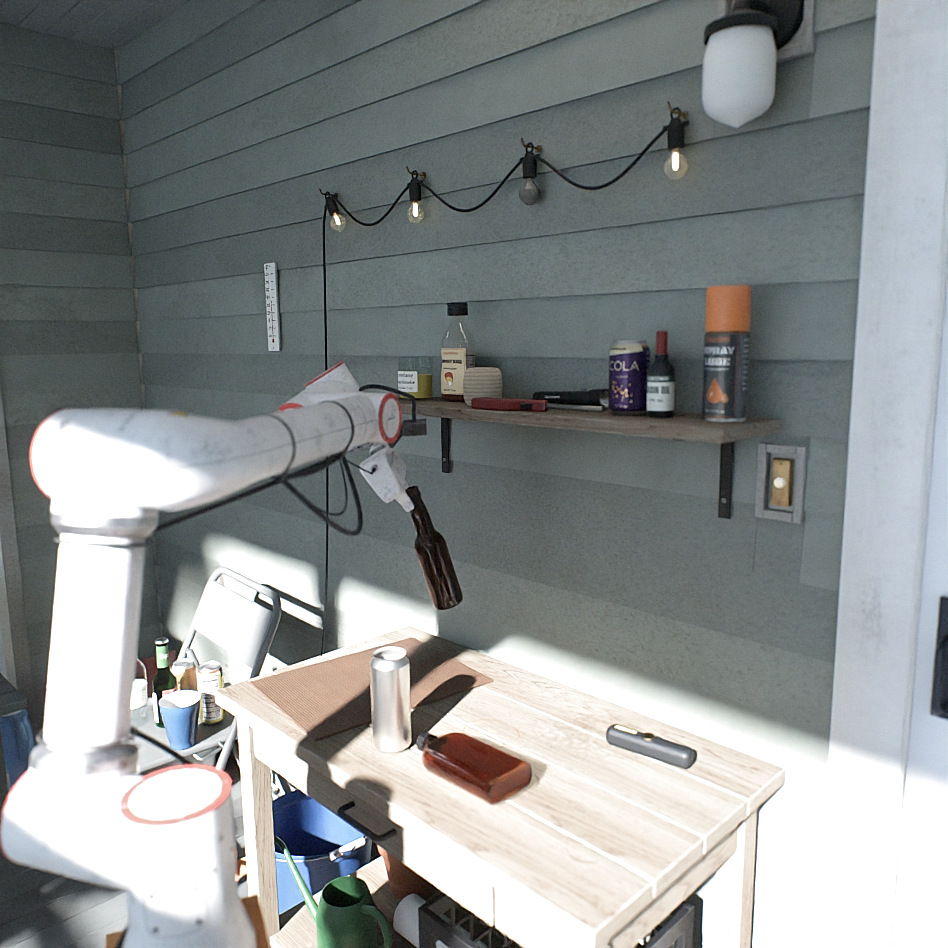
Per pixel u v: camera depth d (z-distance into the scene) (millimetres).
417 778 1270
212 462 888
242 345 2393
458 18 1625
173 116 2531
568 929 966
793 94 1168
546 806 1190
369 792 1241
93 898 2107
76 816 876
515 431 1649
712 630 1380
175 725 1945
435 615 1907
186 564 2873
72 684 899
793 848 1312
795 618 1266
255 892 1643
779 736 1312
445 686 1592
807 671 1265
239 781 2659
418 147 1756
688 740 1378
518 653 1720
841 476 1188
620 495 1482
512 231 1582
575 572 1576
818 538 1225
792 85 1169
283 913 1735
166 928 843
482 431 1717
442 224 1725
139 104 2685
